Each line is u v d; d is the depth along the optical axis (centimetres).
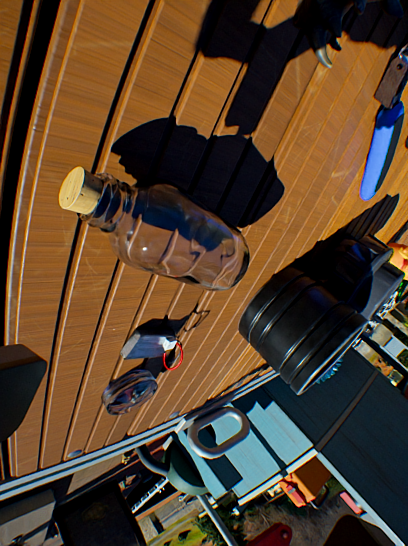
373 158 23.1
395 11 8.2
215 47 10.6
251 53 11.9
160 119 11.5
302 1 9.5
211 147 14.1
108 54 8.7
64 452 26.5
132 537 250.0
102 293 15.8
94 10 7.6
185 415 40.4
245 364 41.6
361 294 29.6
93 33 8.0
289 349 24.5
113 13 7.9
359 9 7.4
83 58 8.4
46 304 13.9
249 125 14.4
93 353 18.9
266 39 11.6
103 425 26.9
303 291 26.1
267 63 12.5
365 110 20.2
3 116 8.2
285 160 18.0
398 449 78.8
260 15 10.6
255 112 14.1
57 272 13.2
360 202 30.5
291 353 24.6
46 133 9.3
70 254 13.1
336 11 8.9
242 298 26.6
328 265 32.4
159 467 69.0
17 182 10.4
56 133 9.5
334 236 31.6
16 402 5.2
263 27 11.3
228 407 46.5
